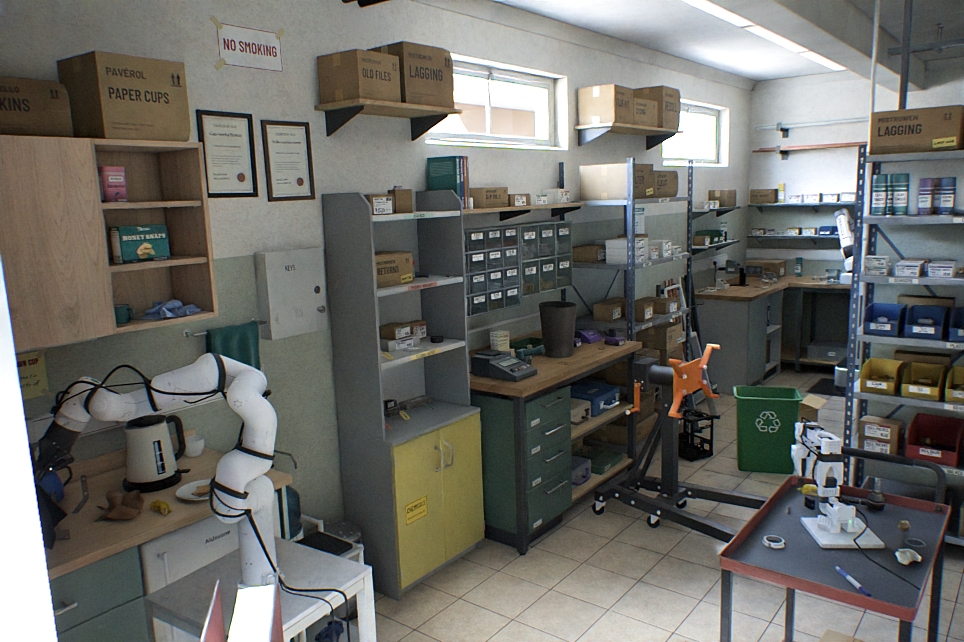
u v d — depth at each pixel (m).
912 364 3.700
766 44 5.519
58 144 2.120
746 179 7.647
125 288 2.589
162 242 2.474
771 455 4.650
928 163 3.644
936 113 3.298
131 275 2.602
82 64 2.253
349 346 3.281
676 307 5.200
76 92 2.298
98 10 2.464
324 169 3.269
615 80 5.291
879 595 1.812
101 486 2.442
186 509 2.233
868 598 1.750
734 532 3.575
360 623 2.174
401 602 3.335
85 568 1.984
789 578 1.865
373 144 3.489
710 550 3.710
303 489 3.316
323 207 3.243
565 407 3.911
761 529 2.181
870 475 4.034
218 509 1.953
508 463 3.737
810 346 7.075
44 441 1.917
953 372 3.596
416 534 3.373
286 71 3.072
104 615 2.035
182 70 2.438
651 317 4.904
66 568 1.923
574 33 4.743
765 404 4.593
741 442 4.689
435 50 3.374
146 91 2.341
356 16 3.347
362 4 3.337
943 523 2.178
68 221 2.157
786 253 7.558
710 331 6.490
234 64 2.876
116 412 1.918
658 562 3.611
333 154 3.303
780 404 4.566
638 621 3.123
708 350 3.988
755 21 3.594
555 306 4.335
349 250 3.183
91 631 2.010
